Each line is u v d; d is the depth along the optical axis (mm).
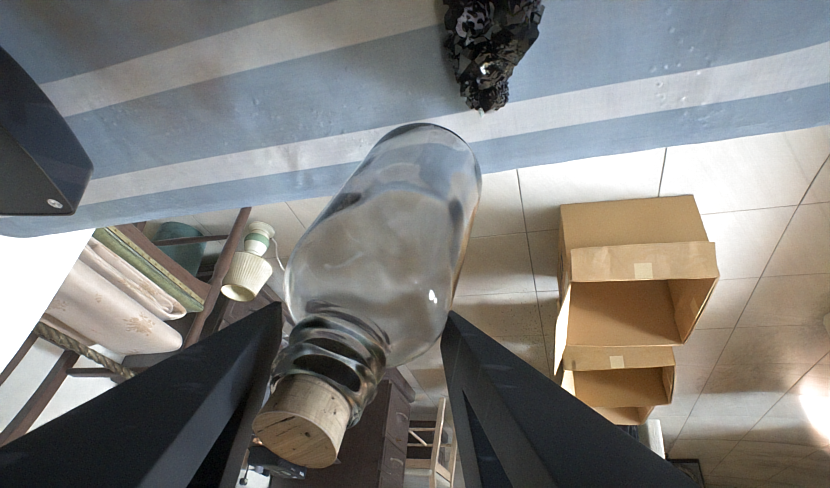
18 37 179
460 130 191
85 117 207
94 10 165
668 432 3210
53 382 1355
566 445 63
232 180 231
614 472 58
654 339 1596
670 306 1650
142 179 238
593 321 1684
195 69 181
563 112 180
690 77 162
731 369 2335
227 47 172
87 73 188
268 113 195
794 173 1308
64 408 1570
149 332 1200
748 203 1418
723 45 152
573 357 1773
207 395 66
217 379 70
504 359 84
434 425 3525
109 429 57
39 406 1326
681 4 143
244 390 82
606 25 151
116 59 181
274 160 217
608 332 1648
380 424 2606
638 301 1691
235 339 82
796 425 2844
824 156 1255
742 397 2603
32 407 1312
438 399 3153
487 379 78
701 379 2464
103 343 1250
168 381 68
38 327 1043
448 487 3111
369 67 173
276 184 230
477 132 191
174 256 1715
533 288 1926
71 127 213
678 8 144
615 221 1417
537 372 81
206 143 213
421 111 186
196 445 64
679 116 176
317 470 2557
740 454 3451
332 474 2520
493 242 1704
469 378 87
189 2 159
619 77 166
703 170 1334
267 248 1751
